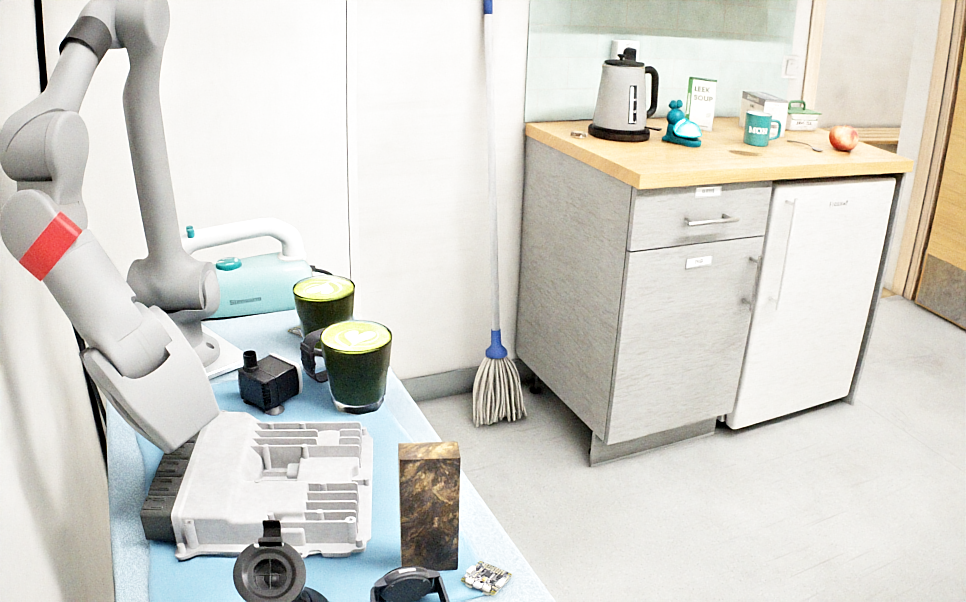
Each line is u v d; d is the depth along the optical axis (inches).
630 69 85.48
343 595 26.60
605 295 84.75
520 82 93.36
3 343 28.58
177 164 51.93
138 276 38.08
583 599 73.04
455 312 102.46
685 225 80.94
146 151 34.43
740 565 77.39
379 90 86.77
